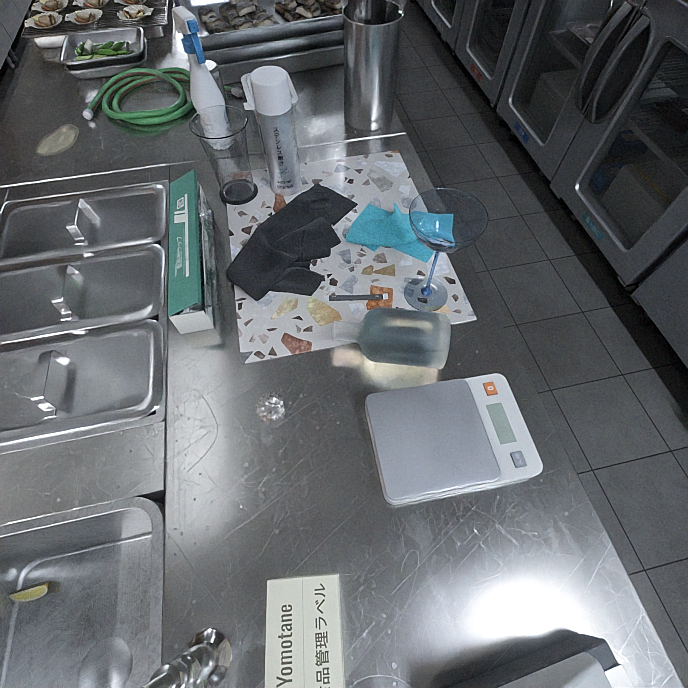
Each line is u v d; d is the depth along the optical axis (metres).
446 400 0.548
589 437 1.368
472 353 0.625
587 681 0.337
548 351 1.542
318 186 0.802
